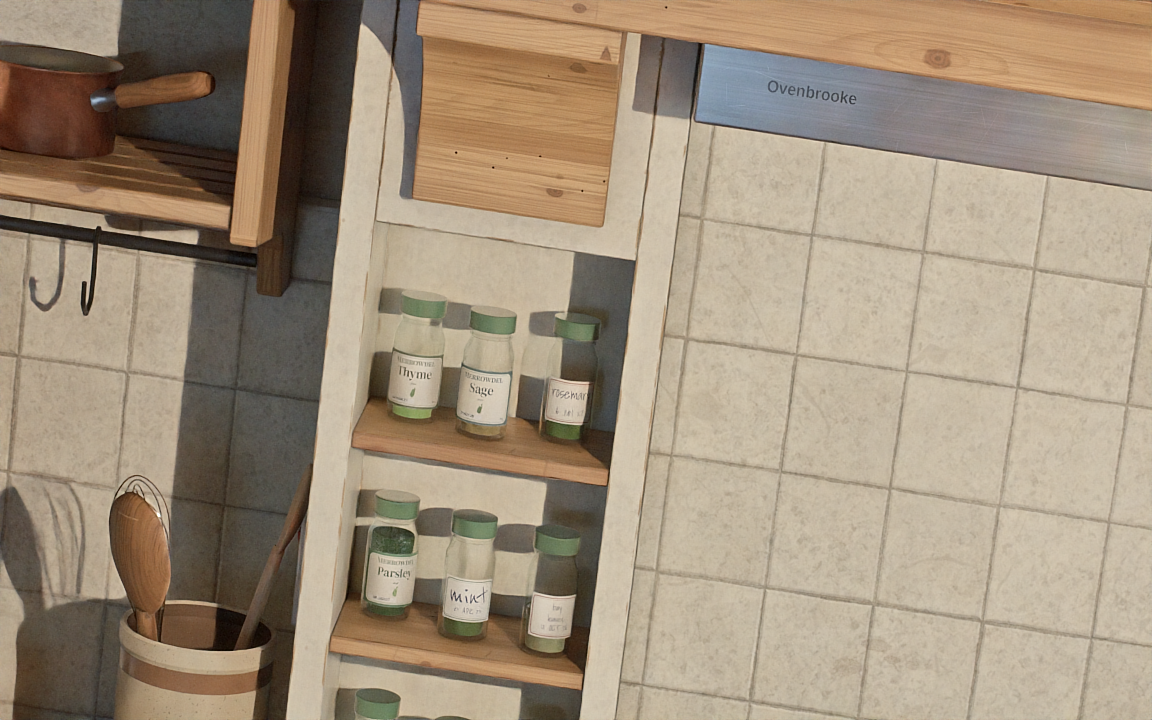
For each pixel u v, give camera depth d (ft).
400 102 8.660
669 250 8.696
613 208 8.686
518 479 9.286
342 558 9.035
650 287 8.717
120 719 9.217
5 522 9.910
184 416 9.824
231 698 9.138
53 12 9.648
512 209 8.615
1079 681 9.850
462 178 8.606
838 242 9.638
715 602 9.856
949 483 9.756
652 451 9.779
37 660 9.986
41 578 9.937
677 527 9.819
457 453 8.838
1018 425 9.715
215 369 9.794
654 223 8.685
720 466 9.778
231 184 9.171
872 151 9.584
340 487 8.856
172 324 9.774
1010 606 9.817
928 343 9.681
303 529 9.144
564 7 8.064
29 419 9.848
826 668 9.878
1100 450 9.717
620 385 9.223
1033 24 8.020
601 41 8.089
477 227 8.712
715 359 9.719
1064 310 9.645
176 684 9.089
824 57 8.058
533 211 8.614
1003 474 9.744
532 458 8.834
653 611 9.870
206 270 9.739
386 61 8.638
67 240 9.742
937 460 9.745
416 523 9.323
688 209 9.640
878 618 9.842
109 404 9.828
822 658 9.873
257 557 9.895
